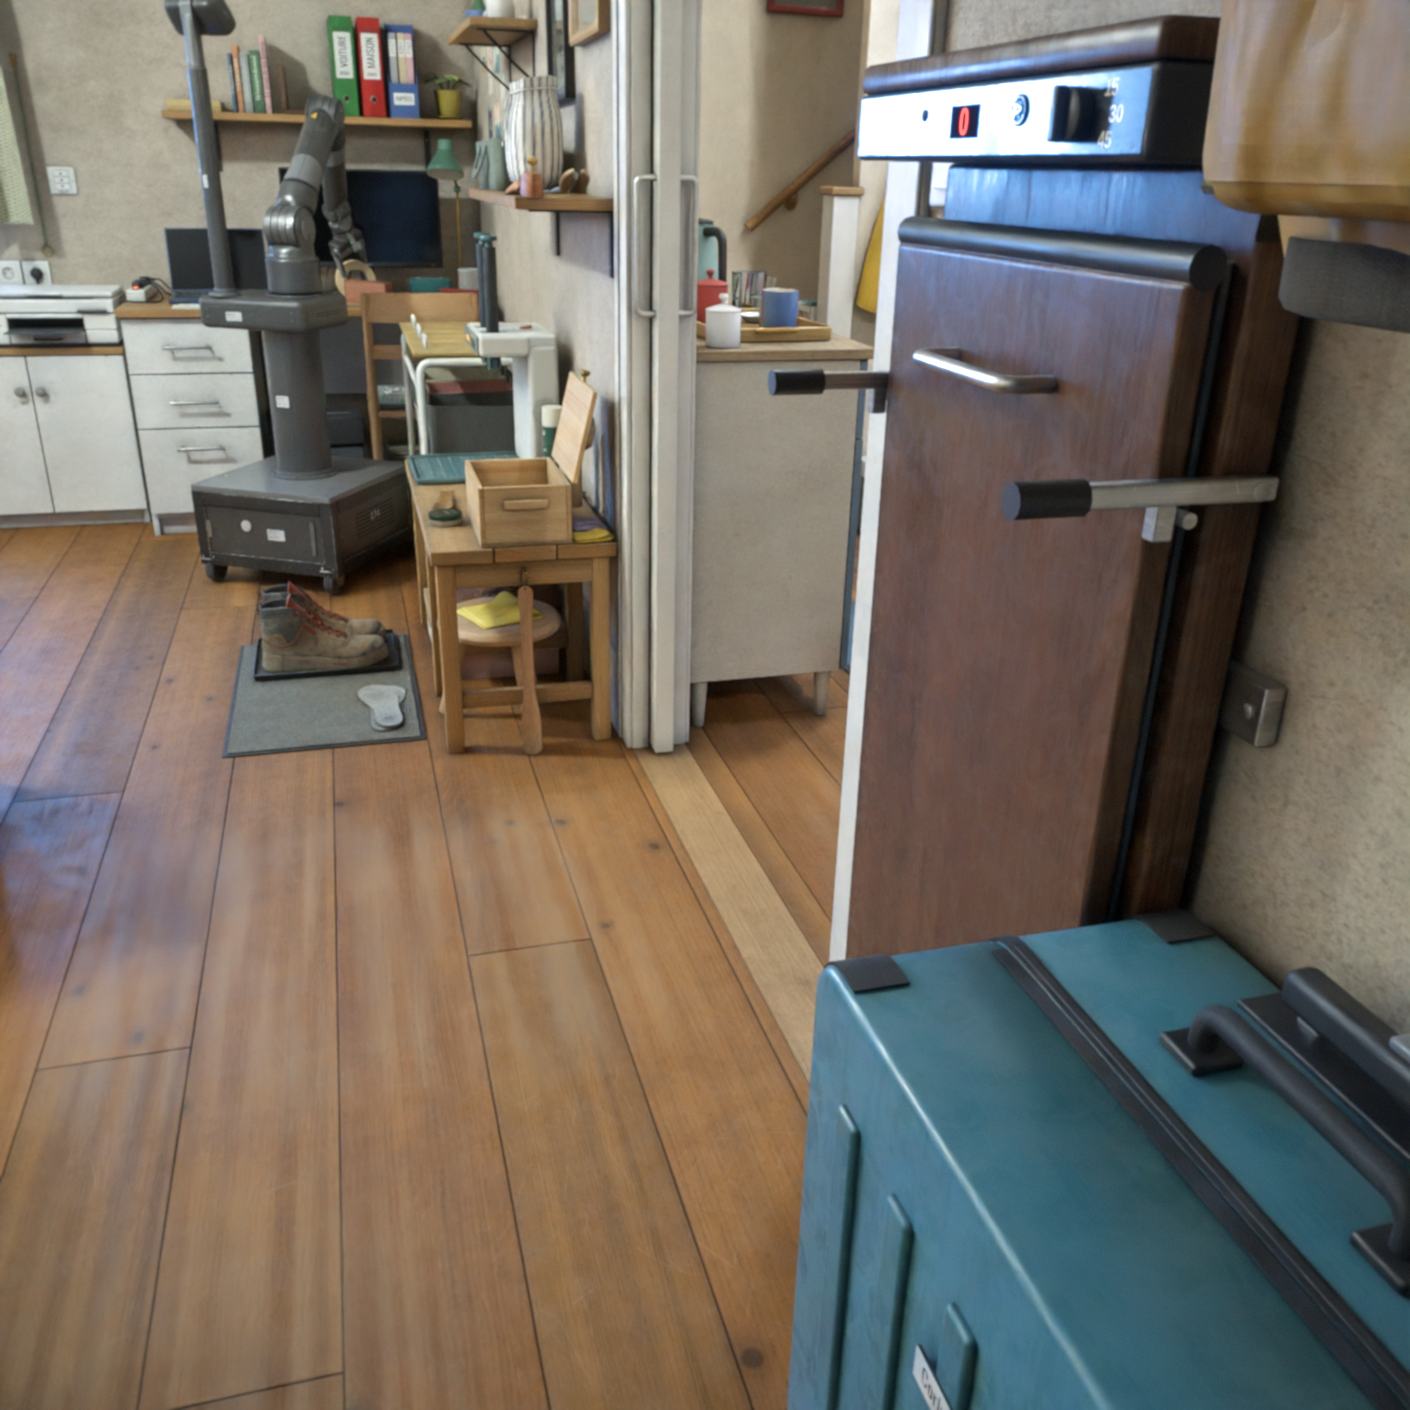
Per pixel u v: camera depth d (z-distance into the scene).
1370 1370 0.515
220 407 4.112
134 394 4.026
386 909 2.150
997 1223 0.584
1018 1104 0.659
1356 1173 0.619
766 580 2.766
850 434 2.685
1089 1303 0.543
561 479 2.609
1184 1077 0.682
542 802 2.525
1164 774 0.816
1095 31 0.680
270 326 3.536
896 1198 0.689
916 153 0.895
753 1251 1.488
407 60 4.203
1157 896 0.857
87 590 3.683
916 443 1.031
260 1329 1.373
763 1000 1.939
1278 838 0.791
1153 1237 0.578
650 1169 1.606
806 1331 0.880
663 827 2.441
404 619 3.516
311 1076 1.754
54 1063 1.766
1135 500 0.708
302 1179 1.576
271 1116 1.679
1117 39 0.661
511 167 2.693
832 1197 0.781
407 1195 1.556
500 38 3.384
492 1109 1.701
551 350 3.017
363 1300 1.411
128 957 2.003
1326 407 0.721
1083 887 0.845
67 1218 1.510
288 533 3.635
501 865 2.294
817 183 4.943
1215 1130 0.645
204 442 4.140
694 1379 1.329
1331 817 0.746
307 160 3.603
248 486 3.650
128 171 4.290
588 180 2.442
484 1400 1.300
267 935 2.069
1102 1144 0.633
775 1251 1.489
